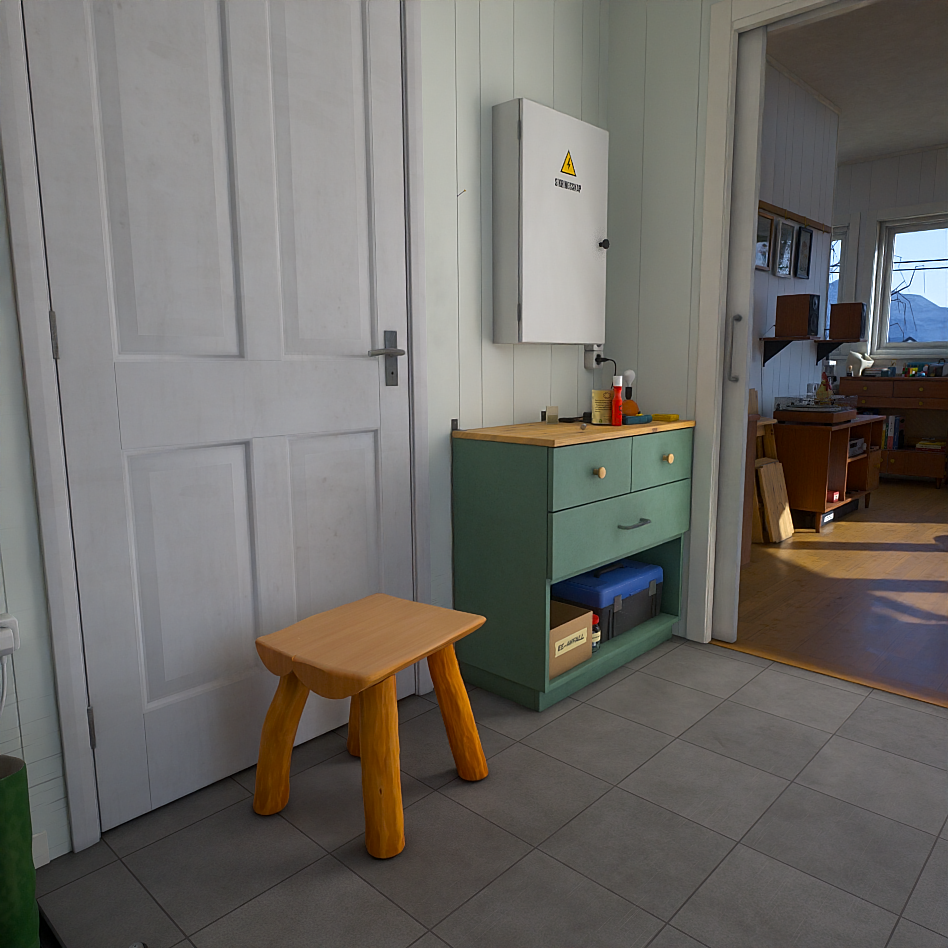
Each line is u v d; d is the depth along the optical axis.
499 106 2.150
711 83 2.318
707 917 1.308
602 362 2.659
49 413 1.377
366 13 1.823
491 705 2.120
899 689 2.194
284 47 1.673
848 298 6.149
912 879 1.399
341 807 1.639
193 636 1.655
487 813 1.614
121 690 1.544
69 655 1.446
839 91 4.459
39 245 1.339
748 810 1.617
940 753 1.845
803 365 4.799
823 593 3.110
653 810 1.620
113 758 1.546
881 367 6.050
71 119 1.368
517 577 2.059
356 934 1.275
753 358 4.208
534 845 1.506
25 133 1.305
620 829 1.555
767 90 3.986
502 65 2.186
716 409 2.442
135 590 1.547
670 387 2.551
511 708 2.101
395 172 1.936
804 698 2.149
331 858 1.471
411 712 2.081
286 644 1.549
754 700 2.139
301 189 1.741
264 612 1.780
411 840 1.524
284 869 1.440
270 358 1.722
